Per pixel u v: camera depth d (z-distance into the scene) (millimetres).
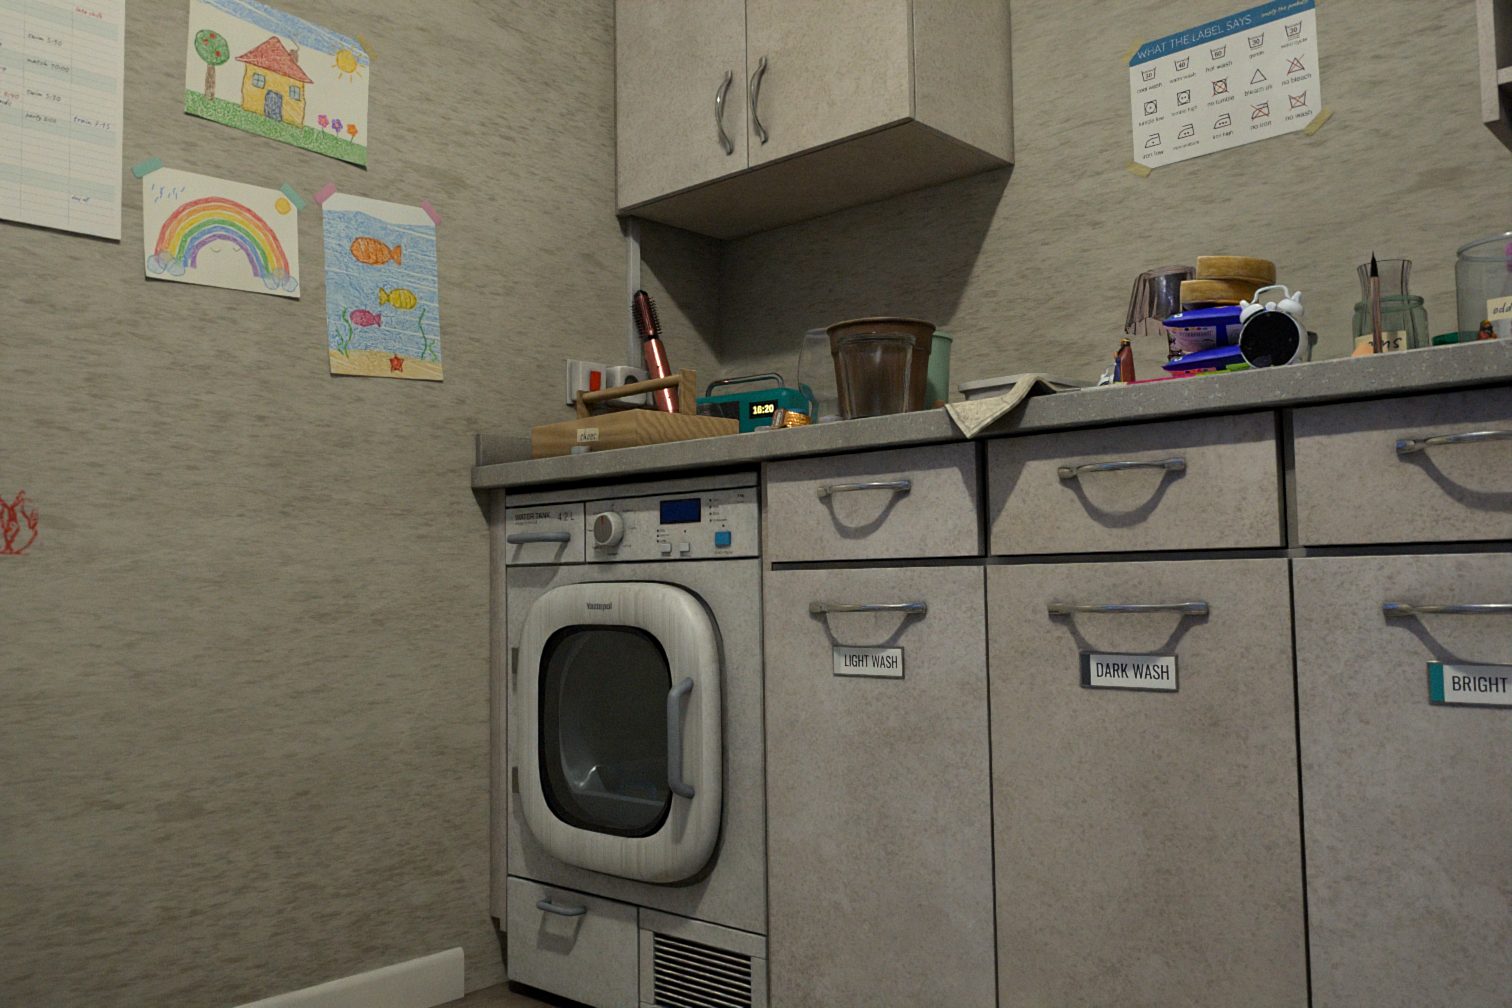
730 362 2712
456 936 2157
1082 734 1437
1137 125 2095
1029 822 1478
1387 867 1215
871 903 1628
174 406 1854
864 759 1645
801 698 1722
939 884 1559
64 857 1709
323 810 1991
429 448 2173
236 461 1919
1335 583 1257
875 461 1652
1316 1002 1254
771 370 2630
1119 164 2115
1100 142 2140
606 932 1995
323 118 2058
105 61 1803
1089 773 1429
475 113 2285
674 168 2380
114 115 1808
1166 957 1360
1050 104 2208
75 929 1715
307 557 1995
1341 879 1243
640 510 1978
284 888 1936
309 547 1999
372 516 2084
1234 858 1315
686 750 1831
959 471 1563
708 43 2331
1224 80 1996
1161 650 1377
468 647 2209
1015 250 2244
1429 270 1786
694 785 1818
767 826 1779
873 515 1651
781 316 2617
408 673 2117
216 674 1877
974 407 1507
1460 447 1186
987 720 1523
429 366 2179
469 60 2282
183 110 1889
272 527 1955
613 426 2069
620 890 1981
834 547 1693
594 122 2498
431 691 2148
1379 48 1843
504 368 2301
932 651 1580
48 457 1723
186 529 1857
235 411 1922
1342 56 1877
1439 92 1786
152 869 1793
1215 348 1410
